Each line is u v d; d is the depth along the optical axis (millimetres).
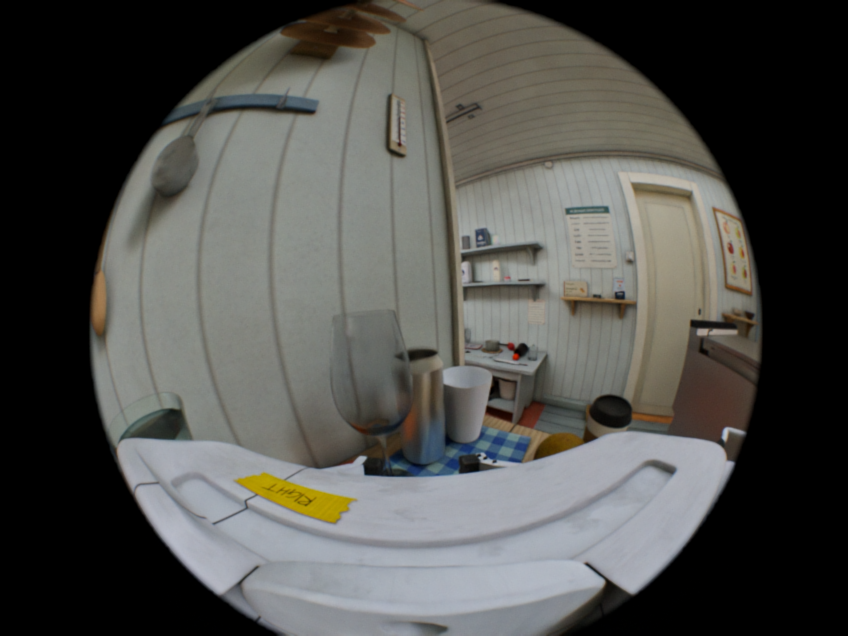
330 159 212
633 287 1010
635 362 1048
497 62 328
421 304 376
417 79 275
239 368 170
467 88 585
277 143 147
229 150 100
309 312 234
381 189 285
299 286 220
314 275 233
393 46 170
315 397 245
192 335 124
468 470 90
